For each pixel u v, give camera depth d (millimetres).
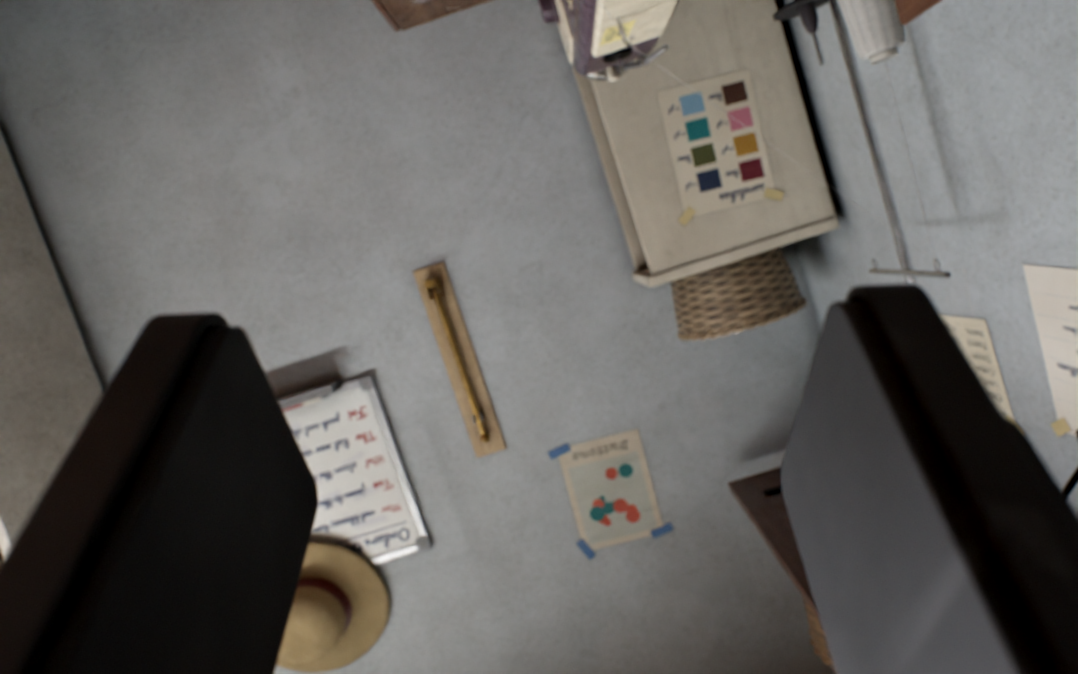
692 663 1648
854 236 1220
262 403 70
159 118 1543
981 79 759
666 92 1201
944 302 987
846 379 63
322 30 1518
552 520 1619
